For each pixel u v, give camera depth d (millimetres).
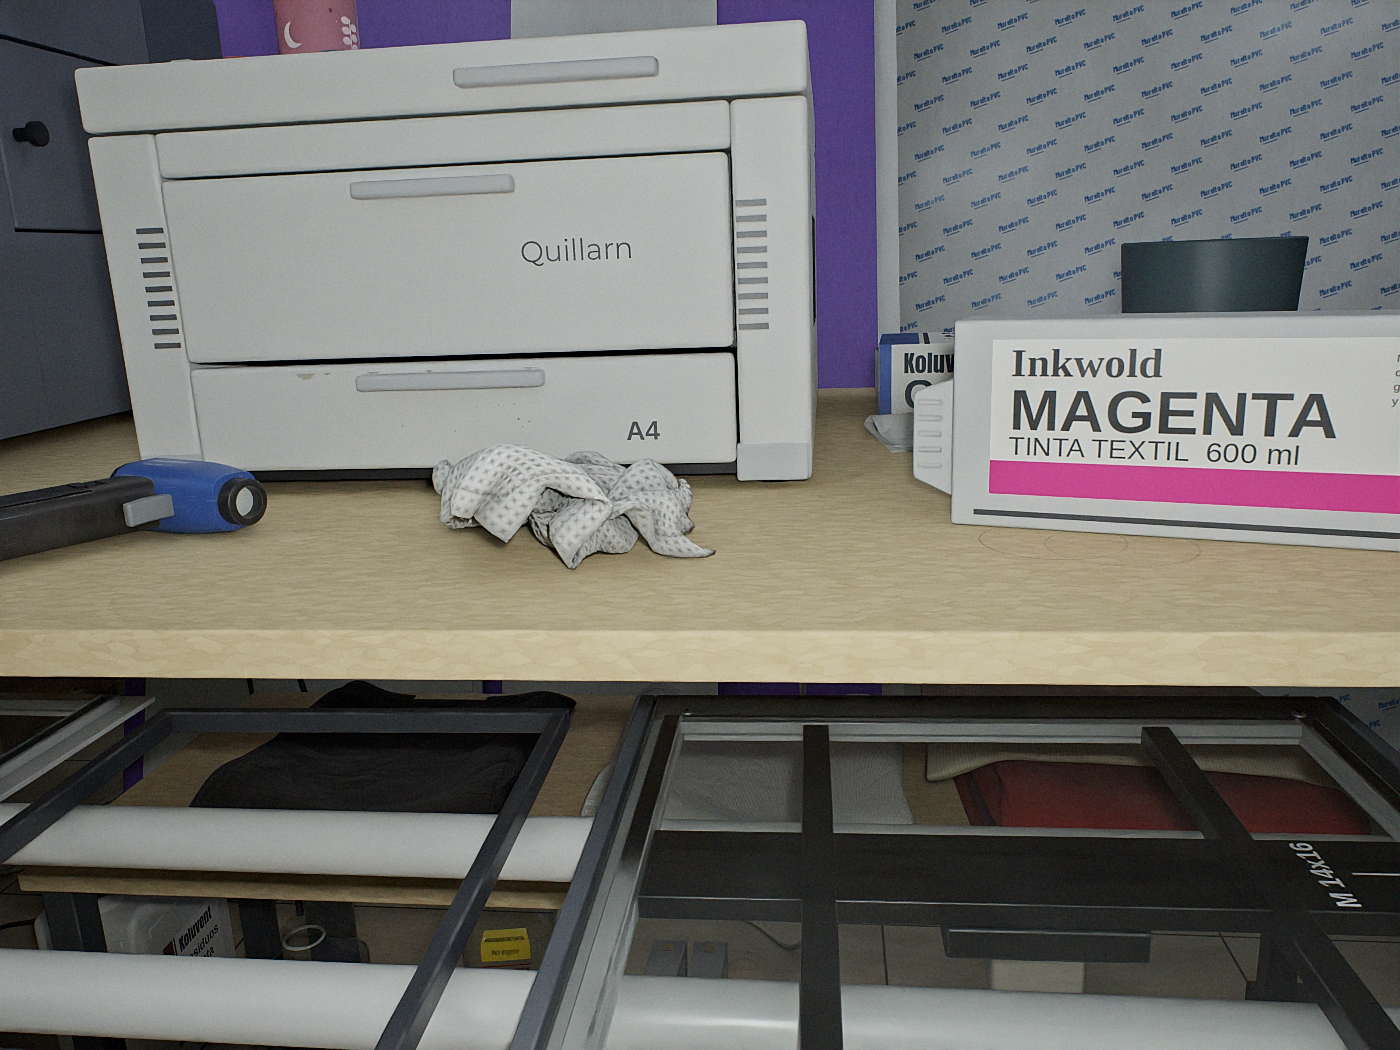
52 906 961
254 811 620
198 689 1723
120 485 604
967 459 566
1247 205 1770
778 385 666
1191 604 439
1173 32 1776
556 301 665
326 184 664
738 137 633
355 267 675
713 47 621
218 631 457
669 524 528
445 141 653
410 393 691
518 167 648
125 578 541
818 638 426
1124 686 1073
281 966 480
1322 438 496
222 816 616
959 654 420
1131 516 539
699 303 655
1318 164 1755
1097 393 532
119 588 524
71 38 1053
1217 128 1772
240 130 667
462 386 673
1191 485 524
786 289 651
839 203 1661
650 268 654
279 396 702
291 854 601
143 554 587
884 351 930
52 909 962
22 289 985
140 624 468
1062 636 414
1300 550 507
